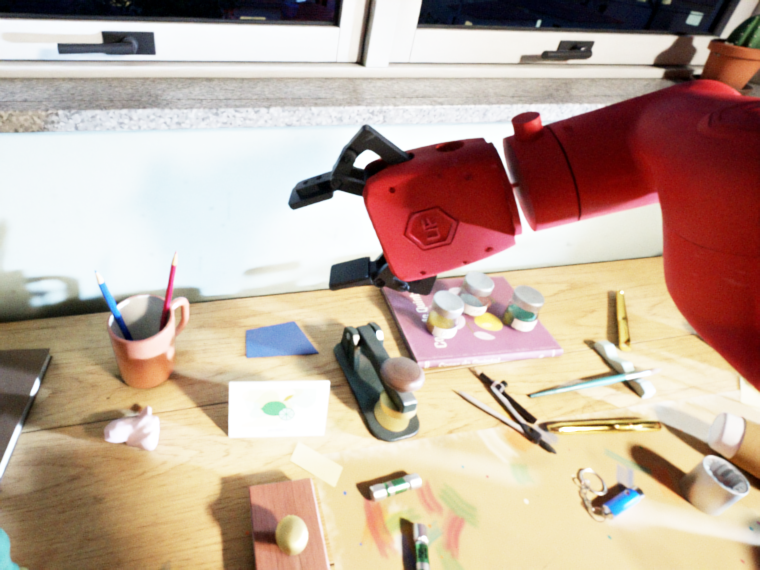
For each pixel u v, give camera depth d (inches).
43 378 20.57
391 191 12.98
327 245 25.67
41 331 22.86
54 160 19.65
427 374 22.14
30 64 20.26
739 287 9.19
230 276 25.48
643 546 16.43
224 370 21.60
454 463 18.53
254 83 21.69
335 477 17.75
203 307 24.93
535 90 23.69
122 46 19.87
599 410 21.07
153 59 21.54
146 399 20.08
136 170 20.70
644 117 10.97
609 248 31.14
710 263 9.36
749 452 18.21
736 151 8.14
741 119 8.45
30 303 23.67
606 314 26.51
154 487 17.06
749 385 22.81
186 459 18.00
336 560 15.47
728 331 9.85
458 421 20.14
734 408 21.62
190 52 21.71
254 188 22.55
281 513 15.68
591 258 31.36
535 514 17.10
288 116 19.46
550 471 18.50
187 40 21.38
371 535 16.16
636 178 11.09
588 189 11.44
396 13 22.06
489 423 20.15
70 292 23.80
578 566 15.78
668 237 10.19
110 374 21.03
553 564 15.78
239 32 21.66
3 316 23.78
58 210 21.02
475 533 16.43
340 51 23.19
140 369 19.46
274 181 22.56
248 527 16.15
